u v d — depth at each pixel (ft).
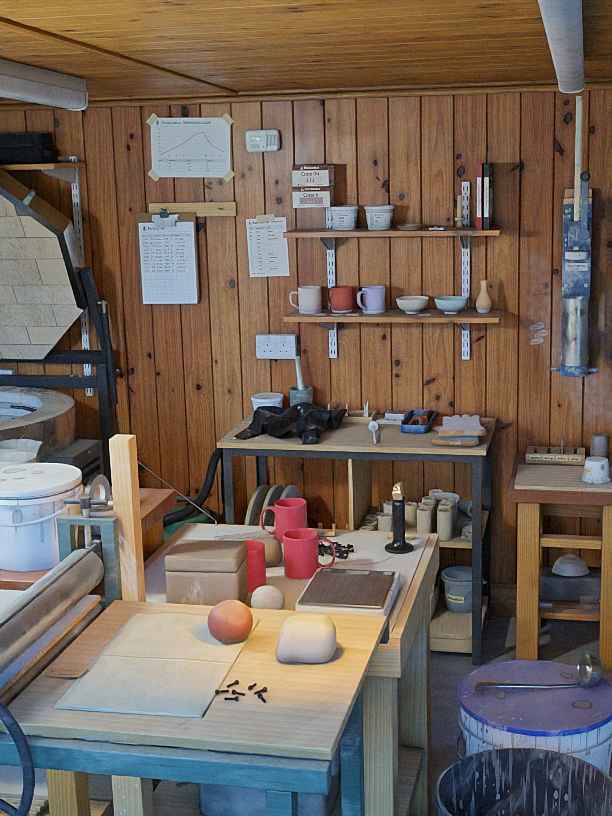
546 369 14.043
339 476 14.884
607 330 13.794
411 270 14.137
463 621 13.828
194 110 14.291
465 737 9.483
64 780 8.879
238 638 7.089
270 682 6.634
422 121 13.743
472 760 8.557
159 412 15.223
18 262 14.046
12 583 8.501
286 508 9.928
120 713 6.323
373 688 8.290
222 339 14.832
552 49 8.251
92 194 14.794
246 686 6.594
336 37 9.593
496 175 13.692
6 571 8.681
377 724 8.342
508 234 13.804
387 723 8.324
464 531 13.355
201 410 15.094
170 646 7.118
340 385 14.629
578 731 8.918
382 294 13.853
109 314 15.085
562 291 13.032
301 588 9.009
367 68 11.818
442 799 8.271
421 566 9.415
